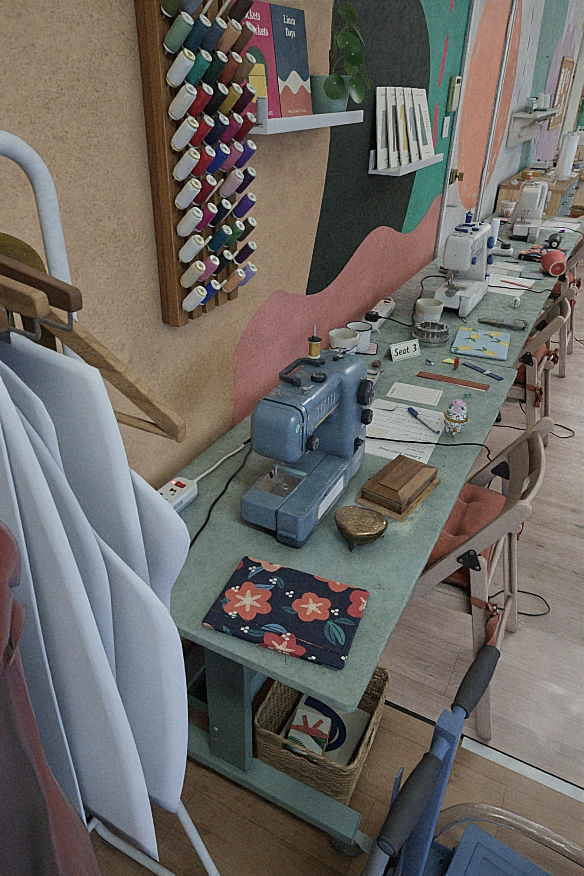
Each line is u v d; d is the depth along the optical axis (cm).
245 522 127.6
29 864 79.3
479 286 245.4
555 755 162.8
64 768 73.0
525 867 122.8
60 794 60.3
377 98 204.1
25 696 51.9
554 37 488.2
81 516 54.0
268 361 184.4
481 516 161.5
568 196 469.6
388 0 194.3
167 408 57.6
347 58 143.4
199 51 107.8
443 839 144.3
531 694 178.8
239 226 124.9
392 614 106.6
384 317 222.7
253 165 149.8
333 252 206.8
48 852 65.2
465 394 178.6
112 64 97.3
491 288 272.6
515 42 369.5
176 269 118.2
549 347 277.2
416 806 73.4
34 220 91.8
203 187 112.9
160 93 102.7
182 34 97.4
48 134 90.1
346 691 93.1
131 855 138.1
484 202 409.8
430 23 232.9
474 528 157.0
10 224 88.3
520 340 219.5
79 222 99.5
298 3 149.1
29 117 86.6
